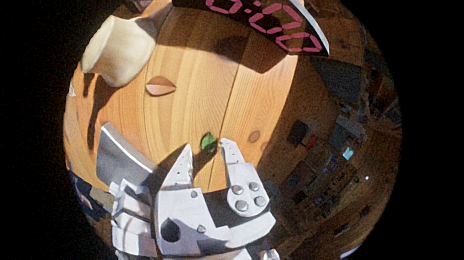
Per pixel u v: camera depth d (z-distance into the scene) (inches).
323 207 56.31
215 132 4.71
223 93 3.92
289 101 44.16
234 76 3.69
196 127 4.22
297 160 91.79
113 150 2.18
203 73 3.21
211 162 5.60
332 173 65.23
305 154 95.71
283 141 59.19
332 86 42.52
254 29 2.61
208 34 2.39
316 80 44.66
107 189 2.80
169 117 3.53
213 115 4.25
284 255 39.46
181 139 4.21
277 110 5.47
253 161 7.08
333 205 45.78
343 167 51.52
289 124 53.11
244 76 3.83
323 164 69.13
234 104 4.35
